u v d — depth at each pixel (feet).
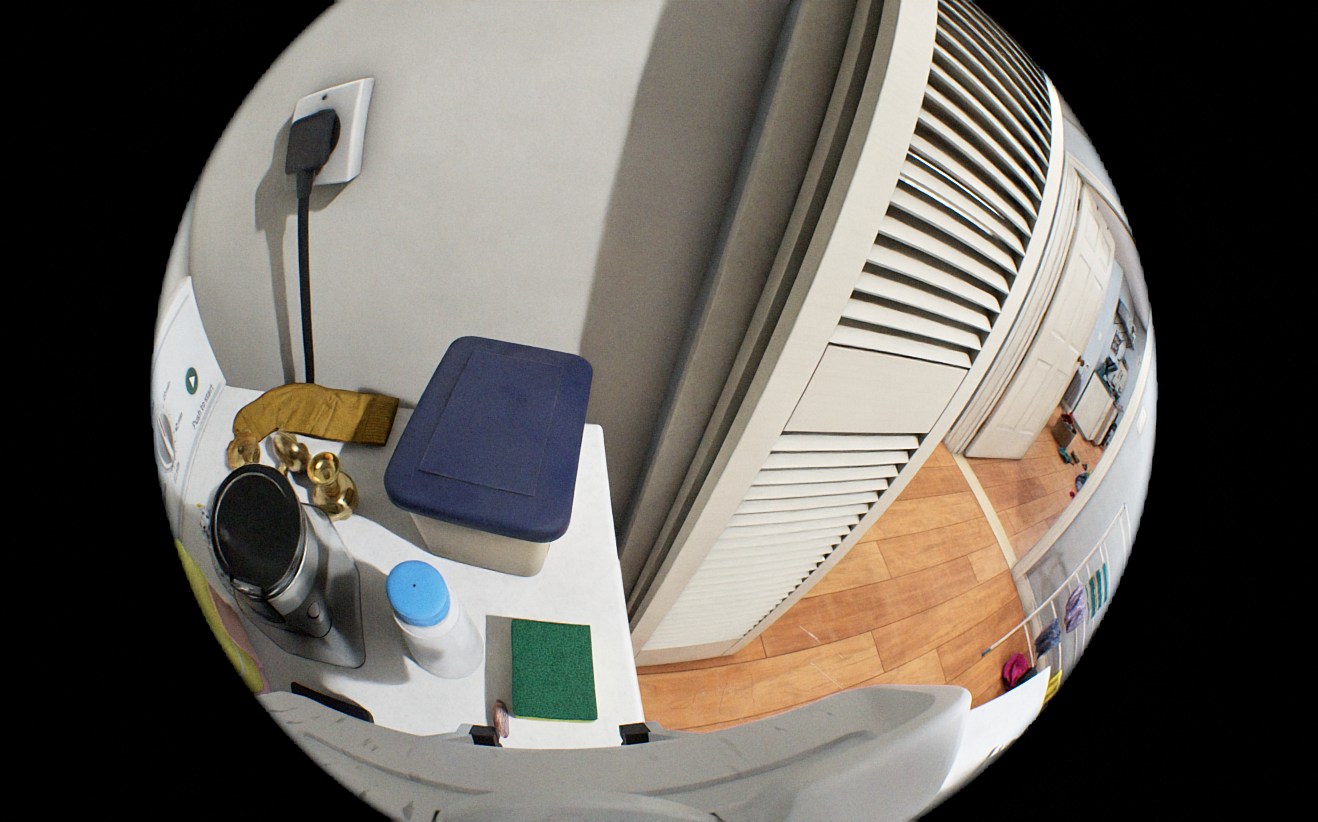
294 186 1.020
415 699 0.739
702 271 1.716
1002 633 4.199
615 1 0.979
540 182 1.392
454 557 1.055
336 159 1.029
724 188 1.504
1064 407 12.313
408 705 0.716
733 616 3.059
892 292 1.360
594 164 1.383
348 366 1.699
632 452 2.310
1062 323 5.418
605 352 1.894
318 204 1.201
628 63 1.154
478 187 1.356
